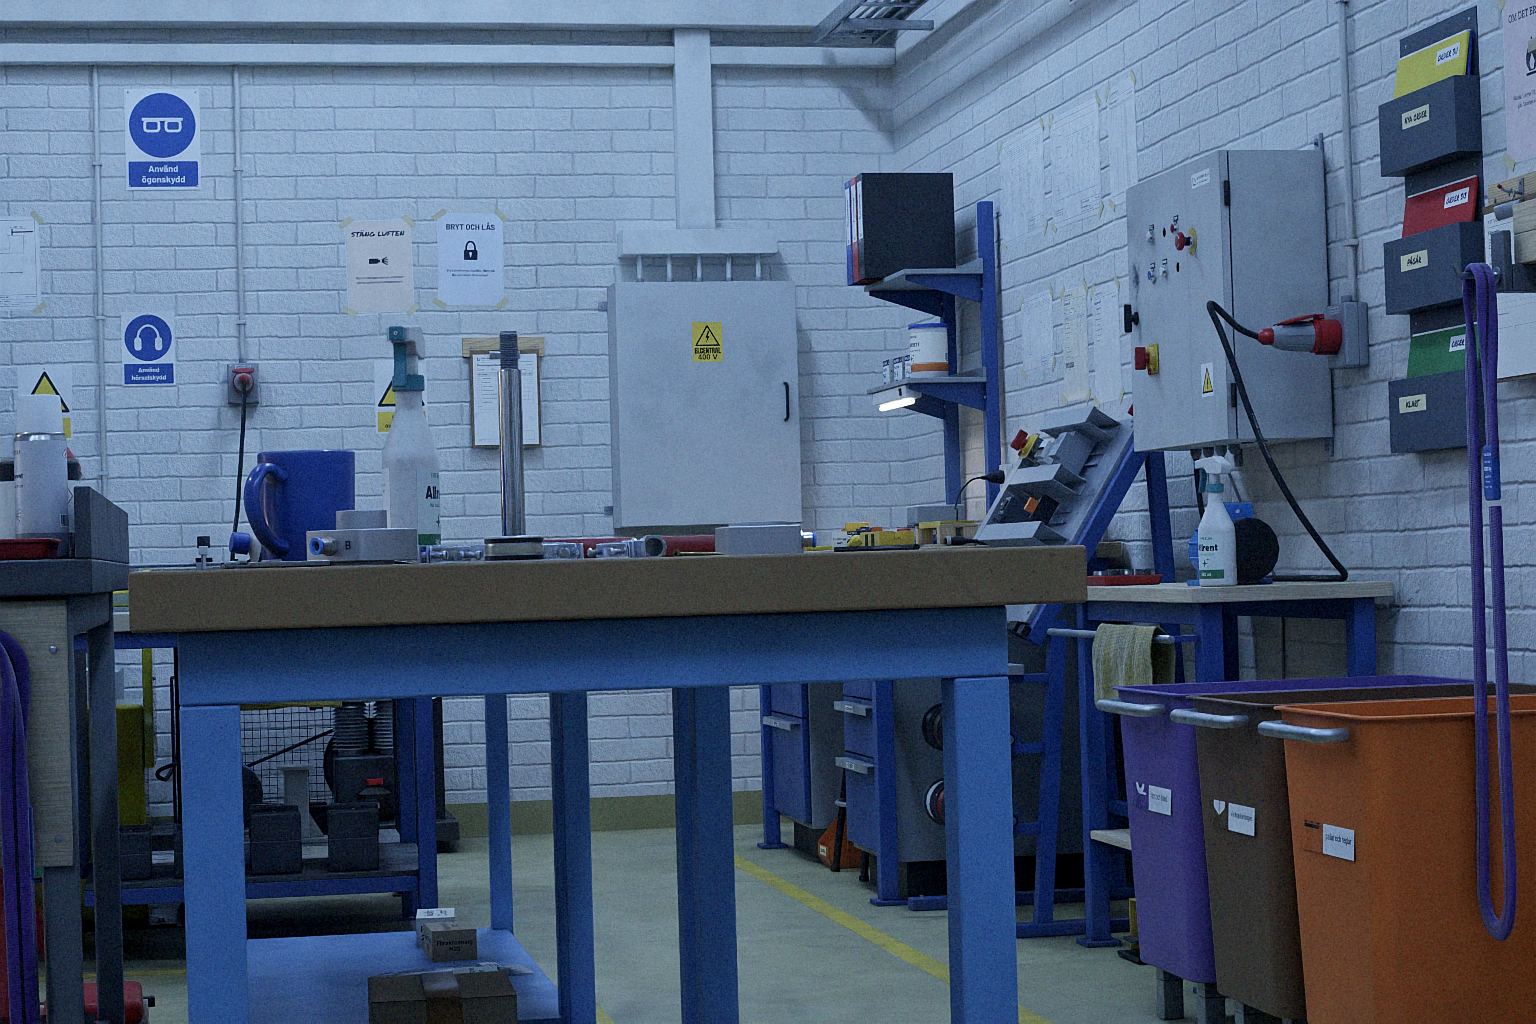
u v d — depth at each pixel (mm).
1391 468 5501
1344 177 5640
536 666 1876
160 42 8965
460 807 9094
